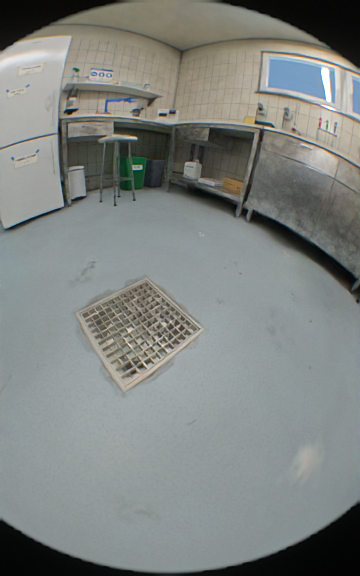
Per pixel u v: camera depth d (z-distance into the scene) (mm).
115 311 524
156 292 600
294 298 650
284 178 858
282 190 921
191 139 1245
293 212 937
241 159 1452
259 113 923
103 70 621
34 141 619
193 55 656
